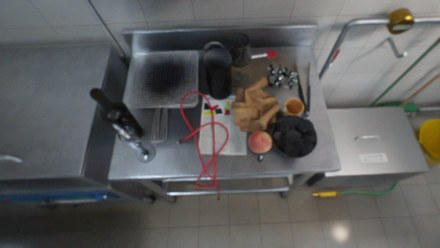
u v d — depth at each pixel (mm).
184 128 922
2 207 1597
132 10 924
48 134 843
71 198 1102
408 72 1247
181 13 947
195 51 1099
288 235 1508
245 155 870
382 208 1576
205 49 1007
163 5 911
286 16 982
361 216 1554
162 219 1557
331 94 1544
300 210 1576
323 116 940
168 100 980
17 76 962
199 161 861
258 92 943
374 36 1100
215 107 962
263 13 964
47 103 902
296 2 924
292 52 1092
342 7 952
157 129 902
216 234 1514
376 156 1382
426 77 1414
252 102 961
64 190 975
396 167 1352
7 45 1053
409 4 951
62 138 835
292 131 842
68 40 1043
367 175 1376
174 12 941
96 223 1547
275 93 991
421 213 1559
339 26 1039
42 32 998
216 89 904
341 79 1398
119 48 1101
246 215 1565
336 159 860
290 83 999
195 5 917
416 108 1641
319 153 871
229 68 827
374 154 1388
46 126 857
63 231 1527
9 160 800
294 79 997
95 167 868
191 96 984
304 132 842
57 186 905
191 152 877
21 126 858
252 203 1599
